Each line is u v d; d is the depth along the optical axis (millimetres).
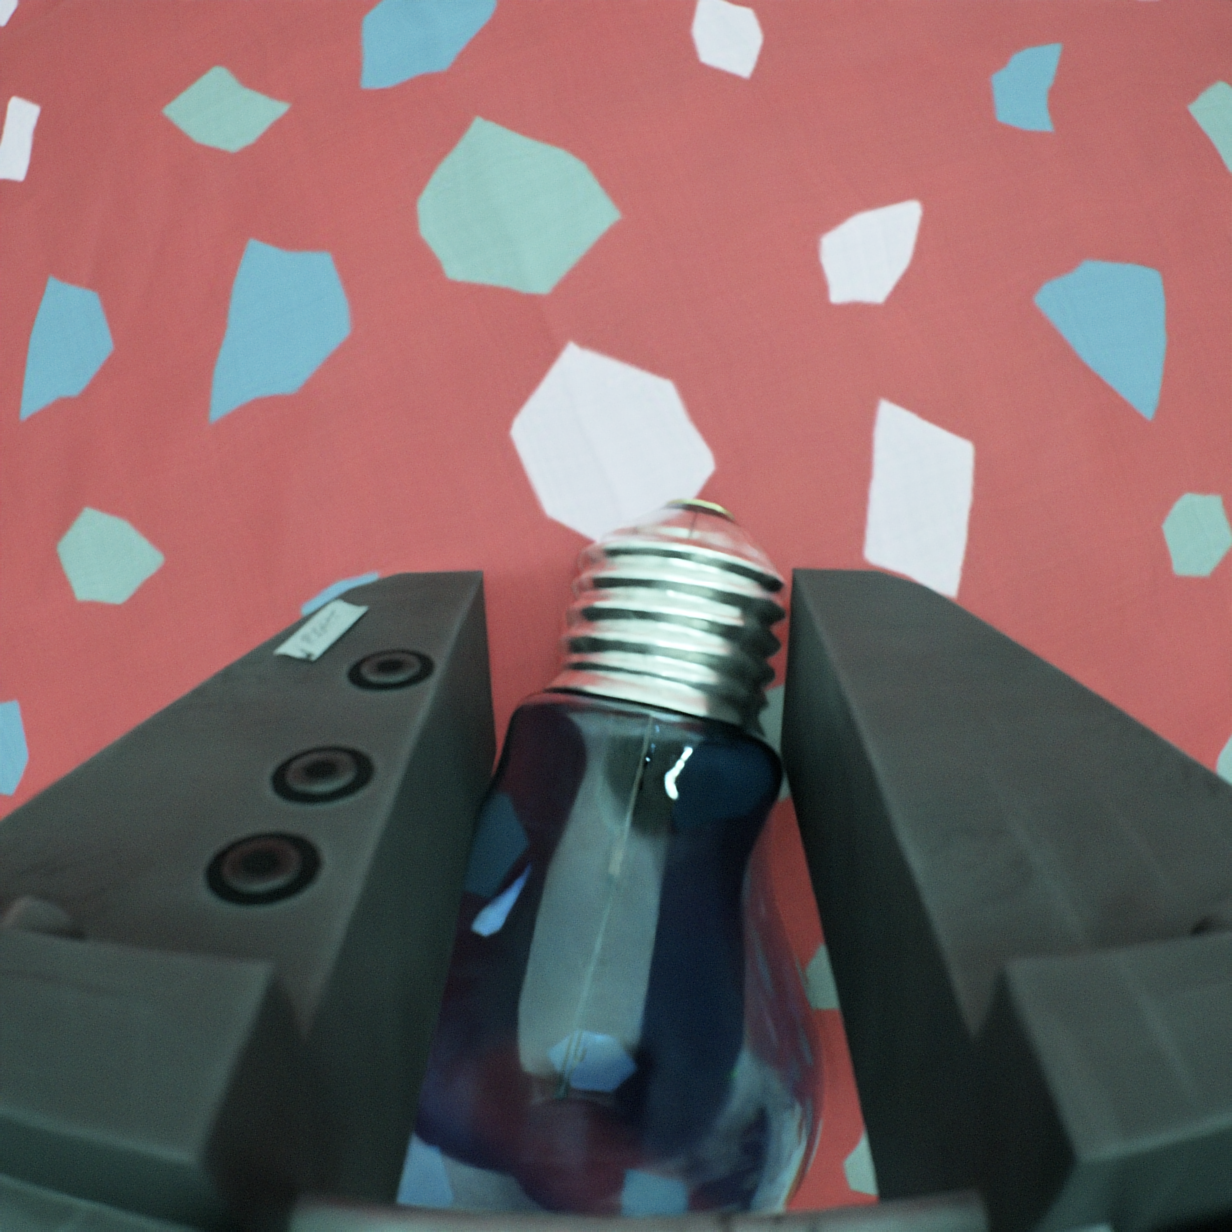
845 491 127
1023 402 124
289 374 130
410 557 130
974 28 120
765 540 128
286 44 126
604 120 125
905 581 106
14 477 133
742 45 123
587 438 128
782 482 127
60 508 133
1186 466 123
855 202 124
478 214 127
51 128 129
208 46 127
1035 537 126
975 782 68
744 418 127
